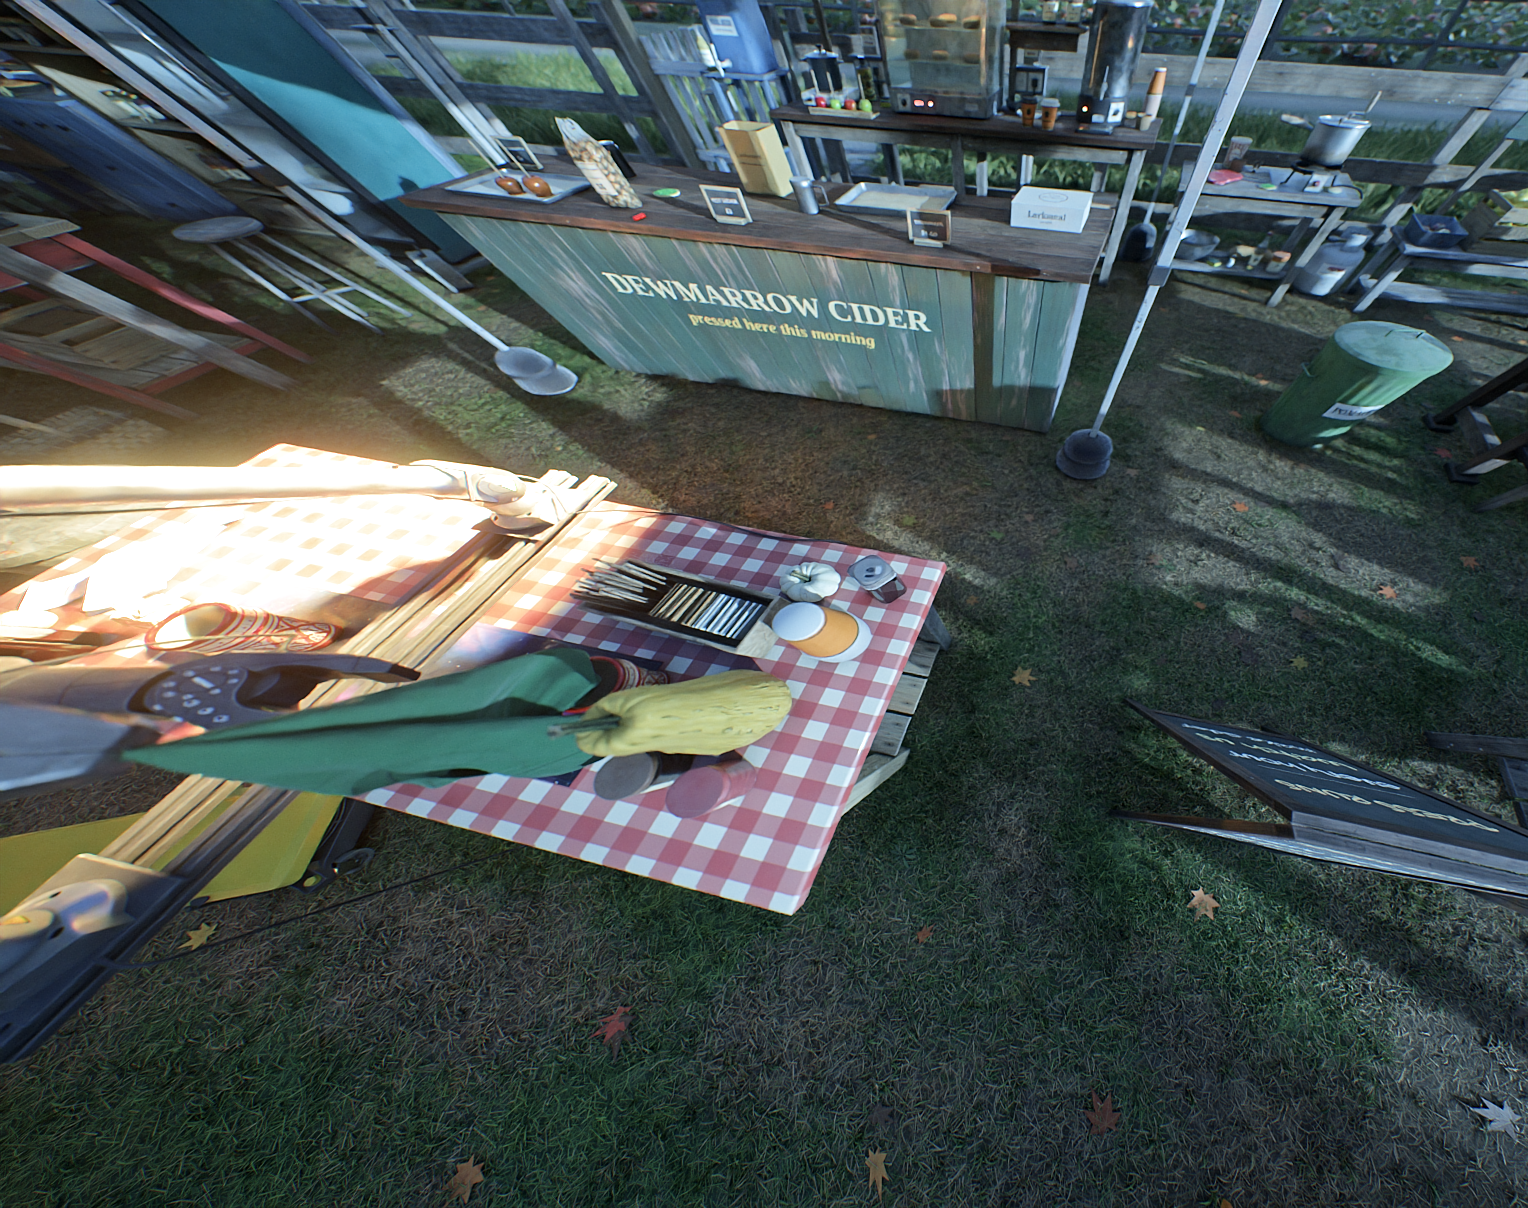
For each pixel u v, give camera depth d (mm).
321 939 1031
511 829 491
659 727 371
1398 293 2784
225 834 460
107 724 237
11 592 643
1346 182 2410
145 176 2859
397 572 676
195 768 265
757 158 1463
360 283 2786
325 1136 870
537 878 1109
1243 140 2432
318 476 481
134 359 1971
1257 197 2322
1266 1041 972
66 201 3286
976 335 1610
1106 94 2193
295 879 1011
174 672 384
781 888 466
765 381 2141
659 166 1725
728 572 688
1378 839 550
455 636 610
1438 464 2047
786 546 719
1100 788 1246
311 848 1043
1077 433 1795
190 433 1994
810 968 1018
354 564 682
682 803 450
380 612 636
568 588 666
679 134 3558
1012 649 1485
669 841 487
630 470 1924
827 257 1424
